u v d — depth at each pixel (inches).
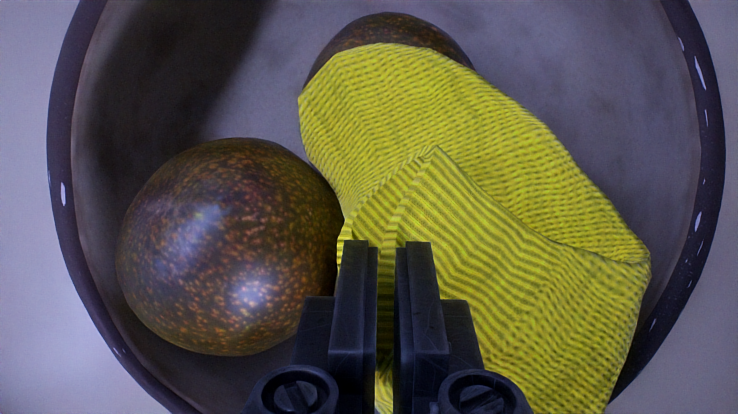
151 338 7.47
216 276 6.20
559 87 9.72
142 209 6.62
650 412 10.66
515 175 6.12
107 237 7.66
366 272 4.11
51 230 10.72
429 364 3.29
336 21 10.08
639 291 5.50
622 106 8.88
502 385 3.20
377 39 7.47
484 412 3.00
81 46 7.11
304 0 9.85
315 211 6.85
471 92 6.55
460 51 7.92
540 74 9.83
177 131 9.47
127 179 8.54
